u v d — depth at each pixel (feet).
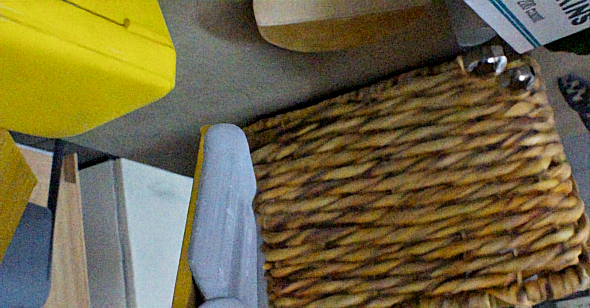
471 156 2.144
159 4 1.601
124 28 1.378
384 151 2.274
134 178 10.201
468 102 2.190
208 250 0.502
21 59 1.231
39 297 4.066
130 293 9.481
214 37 1.822
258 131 2.486
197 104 2.278
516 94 1.877
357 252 2.237
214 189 0.541
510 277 2.024
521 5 1.210
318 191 2.343
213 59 1.956
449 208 2.141
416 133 2.239
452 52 2.252
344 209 2.309
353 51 2.090
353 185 2.300
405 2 1.646
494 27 1.285
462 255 2.111
